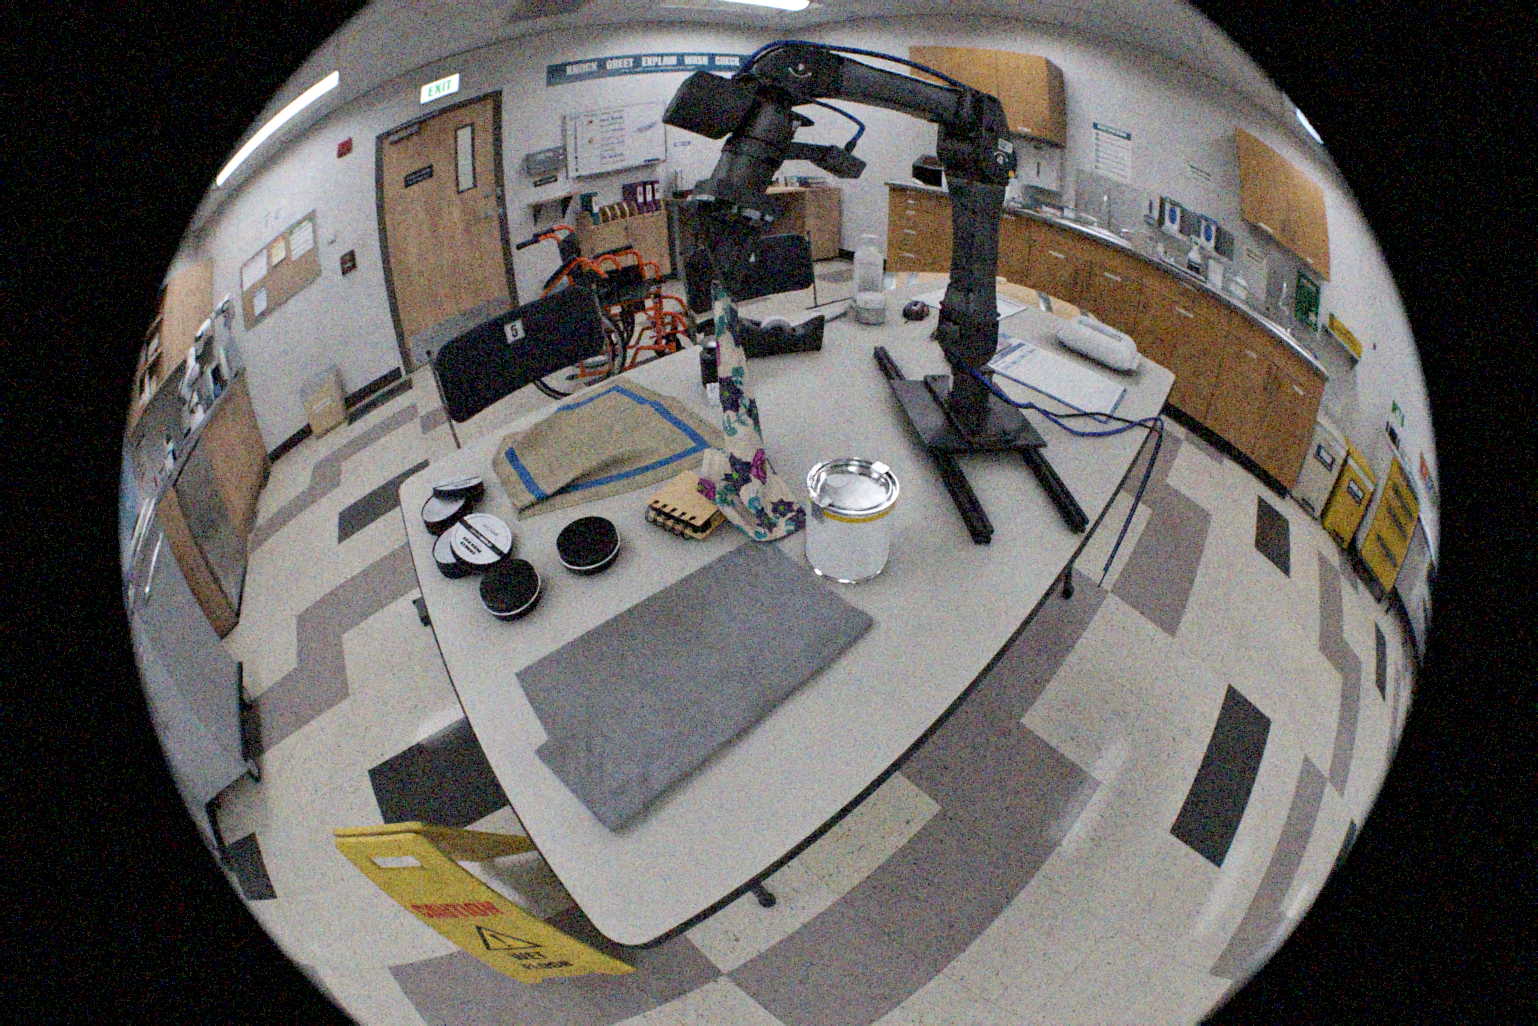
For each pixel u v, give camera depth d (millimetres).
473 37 1441
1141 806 871
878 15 2441
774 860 314
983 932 724
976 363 643
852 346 958
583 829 324
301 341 2158
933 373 874
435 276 2820
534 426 726
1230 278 1626
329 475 2086
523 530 584
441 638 456
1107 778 963
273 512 1852
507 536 552
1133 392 876
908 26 2405
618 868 301
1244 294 1711
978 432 660
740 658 452
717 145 3727
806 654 450
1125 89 1573
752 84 345
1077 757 1029
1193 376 2064
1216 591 1371
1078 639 1307
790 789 360
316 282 2027
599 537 536
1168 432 2219
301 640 1228
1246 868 539
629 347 2592
